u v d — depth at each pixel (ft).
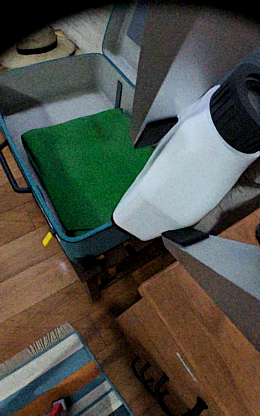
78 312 3.083
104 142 1.877
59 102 2.120
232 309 0.184
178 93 0.183
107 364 2.935
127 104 2.048
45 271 3.163
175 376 1.185
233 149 0.254
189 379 0.933
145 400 2.881
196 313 0.731
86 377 2.788
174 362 1.011
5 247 3.130
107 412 2.694
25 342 2.771
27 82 1.810
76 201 1.581
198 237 0.291
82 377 2.776
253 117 0.208
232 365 0.697
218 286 0.198
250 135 0.226
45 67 1.788
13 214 3.330
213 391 0.655
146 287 0.721
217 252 0.233
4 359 2.627
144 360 2.217
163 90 0.168
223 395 0.656
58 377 2.705
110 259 1.796
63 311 3.037
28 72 1.730
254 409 0.660
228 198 2.184
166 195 0.300
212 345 0.706
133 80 1.888
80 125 1.792
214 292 0.215
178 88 0.172
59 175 1.596
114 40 1.922
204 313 0.738
